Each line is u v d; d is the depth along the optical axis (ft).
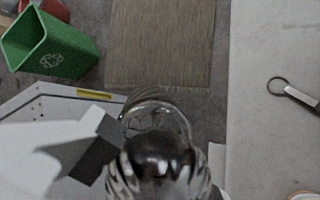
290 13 1.115
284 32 1.121
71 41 4.440
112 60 5.118
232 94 1.222
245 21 1.211
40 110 1.935
